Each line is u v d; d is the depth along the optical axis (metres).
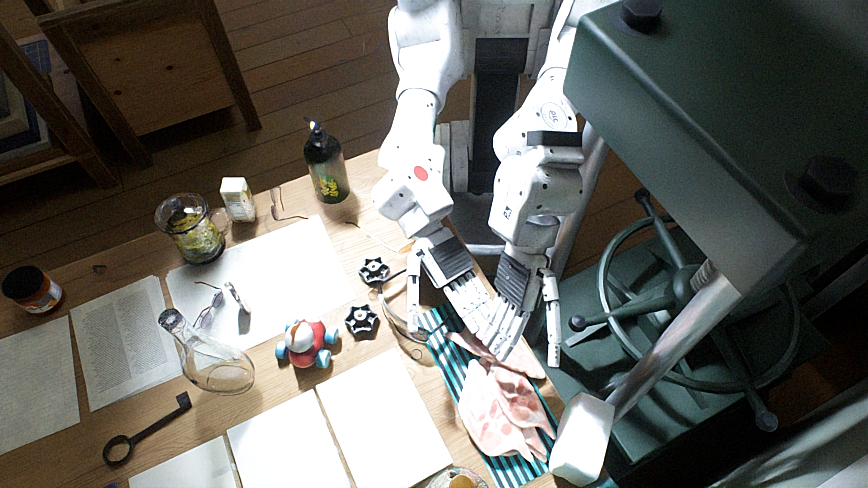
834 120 0.527
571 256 2.126
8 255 2.132
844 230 0.482
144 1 1.840
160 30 1.959
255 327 1.002
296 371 0.960
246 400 0.934
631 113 0.604
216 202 2.264
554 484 0.863
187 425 0.912
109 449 0.892
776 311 1.407
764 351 1.350
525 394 0.916
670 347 0.778
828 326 1.971
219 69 2.180
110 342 0.986
